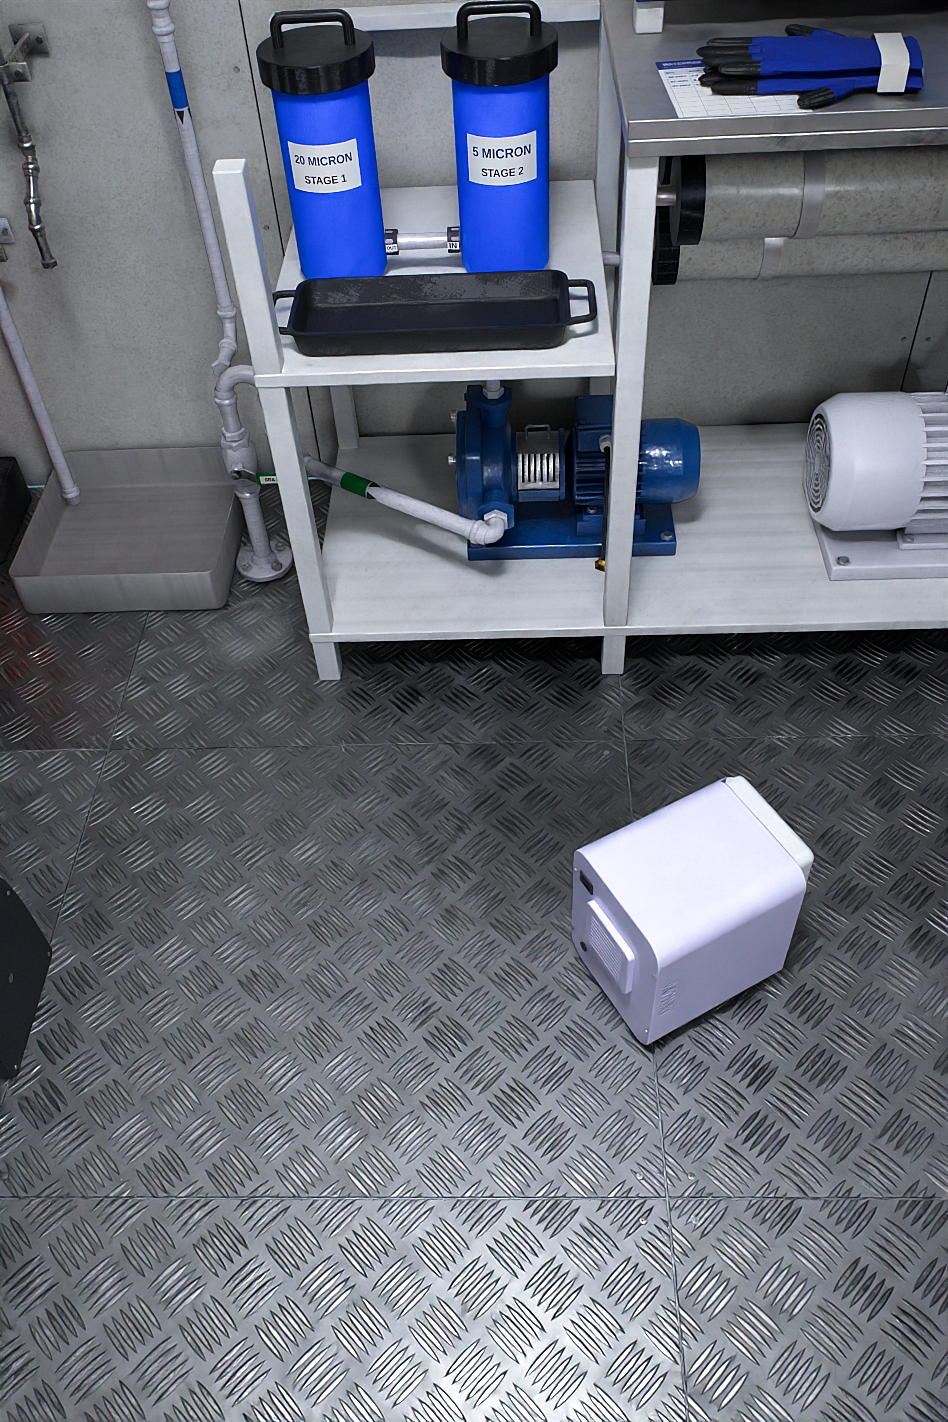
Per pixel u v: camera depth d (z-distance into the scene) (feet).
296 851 5.728
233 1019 5.134
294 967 5.294
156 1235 4.528
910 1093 4.758
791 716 6.156
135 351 7.087
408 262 5.669
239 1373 4.190
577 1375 4.133
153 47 5.812
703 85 4.545
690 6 5.174
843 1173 4.557
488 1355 4.190
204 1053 5.032
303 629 6.793
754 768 5.933
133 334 7.001
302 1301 4.342
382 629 6.223
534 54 4.665
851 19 4.967
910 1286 4.273
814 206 4.803
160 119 6.070
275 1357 4.219
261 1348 4.242
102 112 6.049
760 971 4.926
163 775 6.098
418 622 6.246
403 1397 4.113
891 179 4.752
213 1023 5.126
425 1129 4.759
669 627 6.138
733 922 4.454
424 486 7.047
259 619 6.869
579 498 6.297
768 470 6.986
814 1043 4.924
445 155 6.178
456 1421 4.056
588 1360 4.163
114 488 7.783
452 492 6.994
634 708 6.249
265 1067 4.975
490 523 6.015
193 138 5.661
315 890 5.569
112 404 7.371
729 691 6.298
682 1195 4.531
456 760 6.068
